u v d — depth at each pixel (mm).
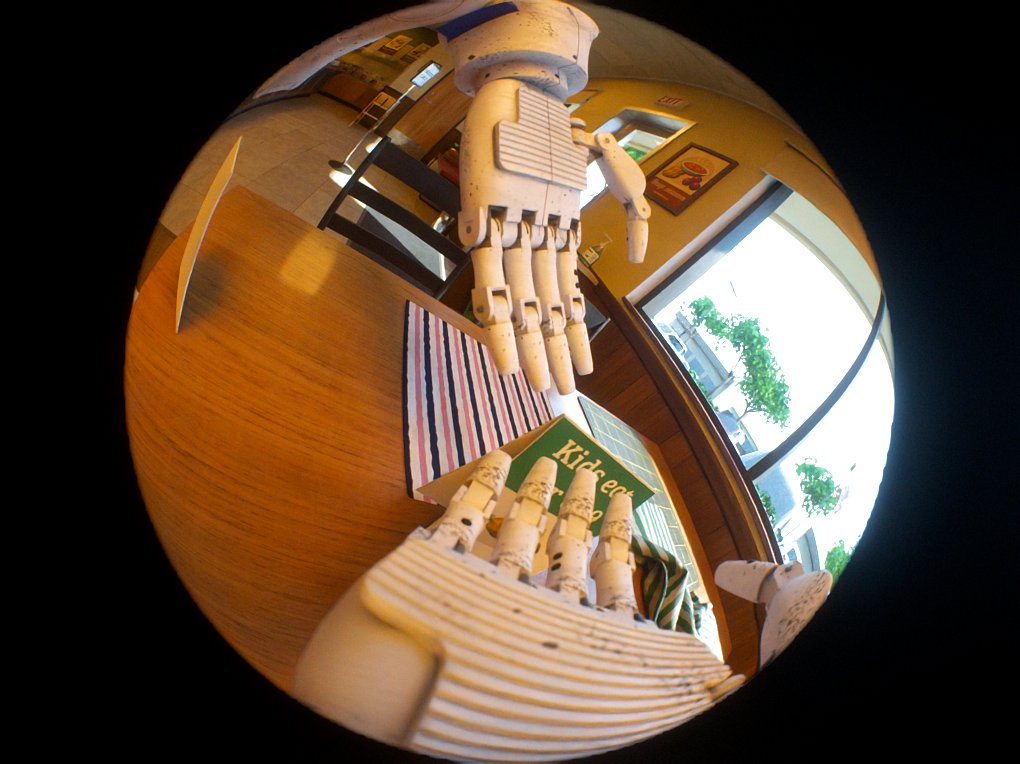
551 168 157
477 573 57
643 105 1975
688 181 1385
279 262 294
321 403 250
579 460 196
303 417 229
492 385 477
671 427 1068
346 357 303
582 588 92
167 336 143
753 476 850
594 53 2310
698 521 867
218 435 160
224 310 209
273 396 216
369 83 4476
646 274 1399
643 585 416
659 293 1400
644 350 1252
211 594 83
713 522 830
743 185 1124
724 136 1271
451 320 509
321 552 175
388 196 2884
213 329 192
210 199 125
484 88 133
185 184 734
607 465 200
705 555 745
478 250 154
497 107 130
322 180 2091
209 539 113
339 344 305
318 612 143
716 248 1264
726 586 84
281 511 171
